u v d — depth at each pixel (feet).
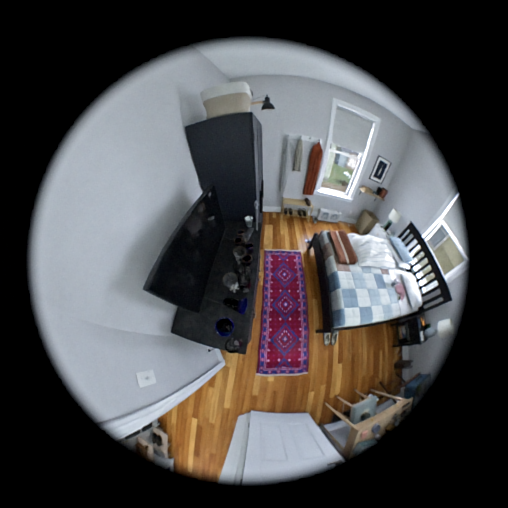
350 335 3.904
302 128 3.782
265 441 1.091
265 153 5.478
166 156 1.493
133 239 1.312
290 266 6.269
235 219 3.830
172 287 1.378
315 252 5.720
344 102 1.687
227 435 1.868
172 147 1.531
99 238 0.773
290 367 3.652
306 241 7.109
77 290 0.484
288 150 4.924
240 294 2.487
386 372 2.136
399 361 1.990
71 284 0.416
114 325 0.919
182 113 1.276
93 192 0.555
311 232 7.588
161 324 1.897
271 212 9.033
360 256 3.994
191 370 2.014
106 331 0.755
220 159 2.233
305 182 6.538
